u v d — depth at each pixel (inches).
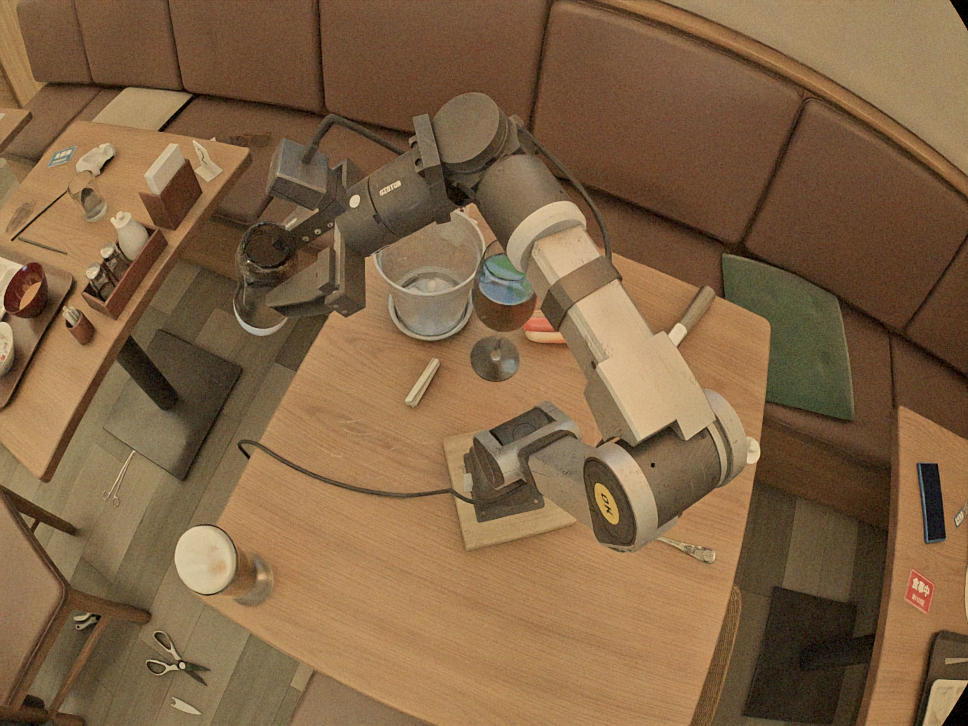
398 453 28.95
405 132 58.59
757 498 55.45
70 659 44.86
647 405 11.50
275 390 62.00
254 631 24.21
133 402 60.13
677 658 23.44
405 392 30.62
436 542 26.72
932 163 31.25
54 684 42.88
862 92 33.54
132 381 61.49
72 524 52.91
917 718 18.20
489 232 36.09
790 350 43.06
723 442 11.60
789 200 41.73
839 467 46.87
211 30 51.82
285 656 48.00
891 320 43.60
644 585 25.43
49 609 32.80
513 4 40.17
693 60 37.23
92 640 40.11
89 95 67.39
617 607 24.96
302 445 29.08
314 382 30.87
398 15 44.43
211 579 19.57
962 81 24.99
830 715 40.92
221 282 69.37
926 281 38.12
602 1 37.93
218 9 49.33
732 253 51.83
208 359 63.05
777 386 41.80
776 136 38.26
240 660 47.43
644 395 11.60
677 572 25.66
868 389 42.90
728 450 11.61
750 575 51.19
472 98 14.46
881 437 40.56
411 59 47.57
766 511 54.63
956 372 44.09
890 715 19.41
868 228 38.50
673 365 11.94
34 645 31.17
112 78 63.08
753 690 44.15
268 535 26.67
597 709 22.44
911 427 29.00
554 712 22.48
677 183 46.22
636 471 11.16
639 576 25.68
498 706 22.72
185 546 20.00
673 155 44.27
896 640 21.91
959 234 32.58
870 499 48.53
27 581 33.47
